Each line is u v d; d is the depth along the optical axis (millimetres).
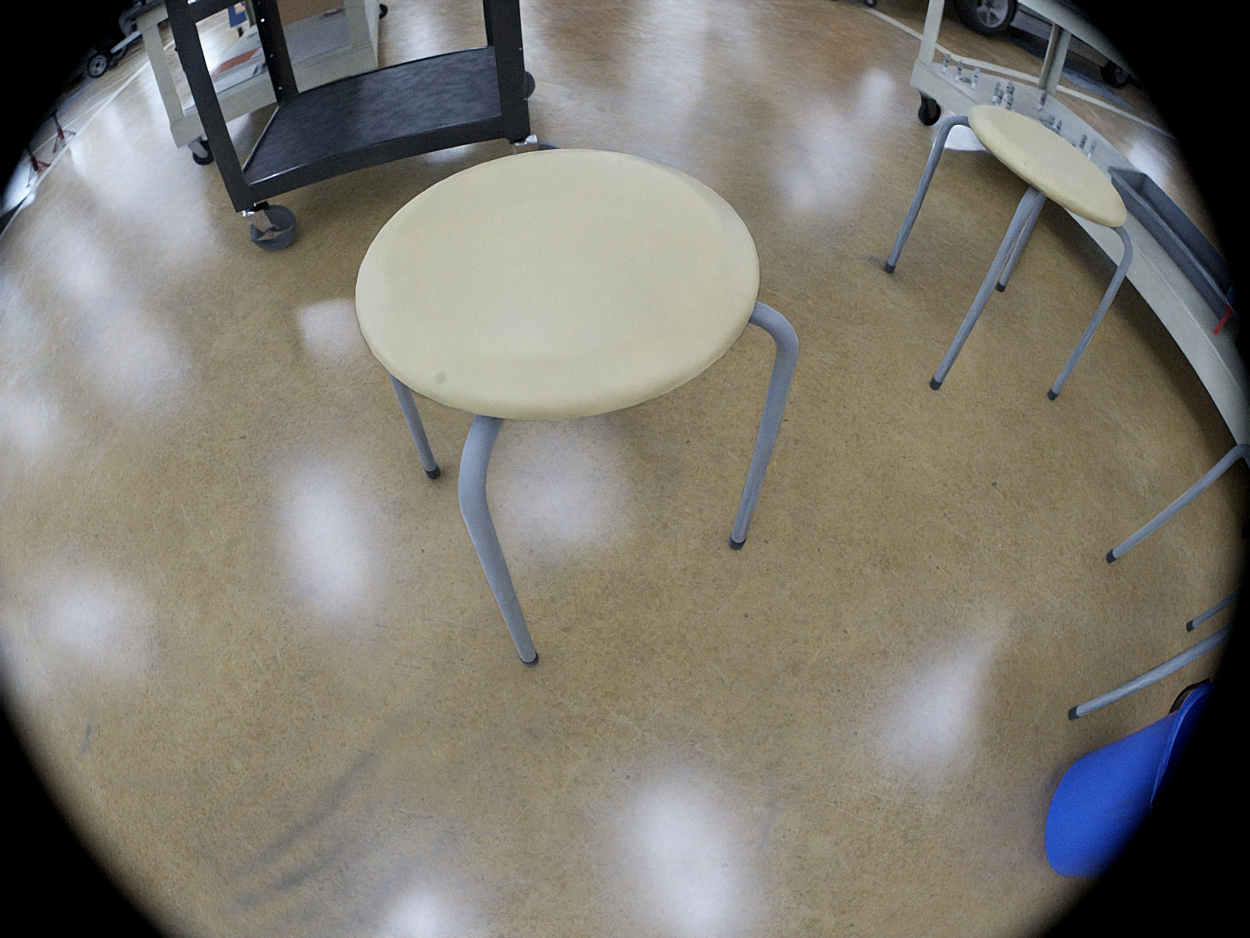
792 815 591
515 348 380
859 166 1340
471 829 589
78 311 1156
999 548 766
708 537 795
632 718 668
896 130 1502
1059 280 1137
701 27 1997
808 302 1039
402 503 827
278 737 635
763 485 836
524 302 402
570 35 1909
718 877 553
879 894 515
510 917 526
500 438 884
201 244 1236
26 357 1080
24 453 888
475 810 603
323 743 637
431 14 2294
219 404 936
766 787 613
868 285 1072
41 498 822
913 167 1368
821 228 1170
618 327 388
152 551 774
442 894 539
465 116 1090
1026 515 794
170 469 861
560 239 439
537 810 605
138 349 1036
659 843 581
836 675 685
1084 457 851
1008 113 699
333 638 716
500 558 470
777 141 1388
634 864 567
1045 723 608
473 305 402
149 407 940
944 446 868
